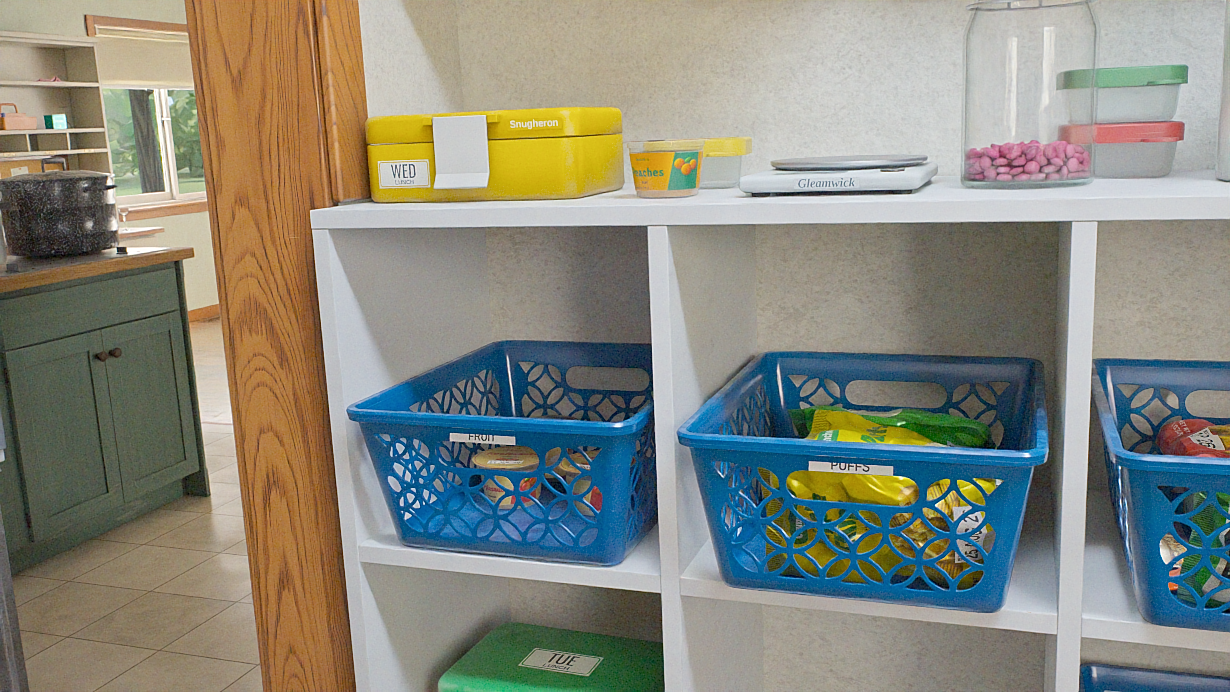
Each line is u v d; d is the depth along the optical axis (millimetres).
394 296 1061
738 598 898
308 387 1037
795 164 917
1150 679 1061
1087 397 778
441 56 1176
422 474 1120
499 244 1234
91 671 2785
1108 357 1047
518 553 958
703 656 989
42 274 3358
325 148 987
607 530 920
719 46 1118
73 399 3527
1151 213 741
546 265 1220
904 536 814
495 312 1252
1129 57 999
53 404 3455
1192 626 779
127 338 3723
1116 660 1100
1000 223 1056
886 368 1082
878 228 1094
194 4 996
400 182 991
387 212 933
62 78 6988
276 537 1085
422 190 987
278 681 1120
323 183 989
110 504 3673
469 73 1214
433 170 980
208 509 3971
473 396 1220
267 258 1024
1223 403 1022
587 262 1203
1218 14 970
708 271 971
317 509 1062
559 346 1215
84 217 3717
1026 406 1023
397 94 1097
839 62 1083
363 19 1037
